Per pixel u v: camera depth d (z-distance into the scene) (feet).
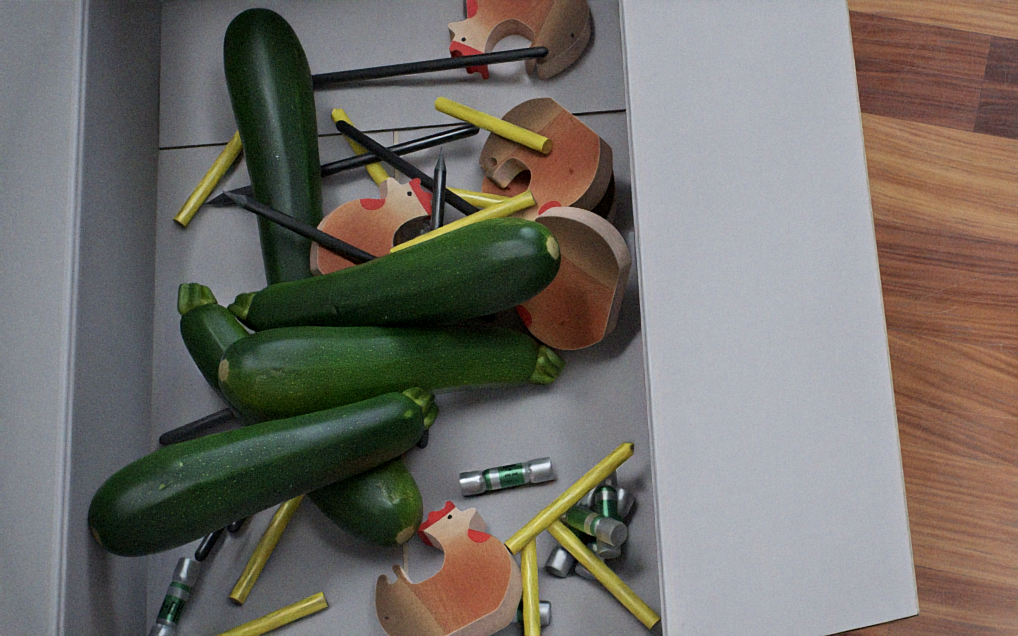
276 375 3.990
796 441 3.607
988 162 4.520
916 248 4.449
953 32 4.643
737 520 3.610
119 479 3.830
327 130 4.577
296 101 4.404
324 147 4.574
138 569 4.159
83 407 3.878
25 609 3.634
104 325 4.056
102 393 4.003
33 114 3.988
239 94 4.407
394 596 4.095
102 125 4.157
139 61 4.482
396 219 4.351
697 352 3.752
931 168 4.519
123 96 4.327
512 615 4.065
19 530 3.681
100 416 3.978
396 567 4.131
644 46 4.020
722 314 3.753
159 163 4.572
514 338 4.258
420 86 4.610
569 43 4.570
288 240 4.329
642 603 4.094
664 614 3.625
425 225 4.446
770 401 3.654
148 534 3.815
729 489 3.636
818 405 3.610
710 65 3.936
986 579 4.173
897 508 3.483
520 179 4.453
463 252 4.088
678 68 3.967
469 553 4.103
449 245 4.112
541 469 4.229
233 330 4.239
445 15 4.676
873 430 3.548
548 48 4.567
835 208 3.716
